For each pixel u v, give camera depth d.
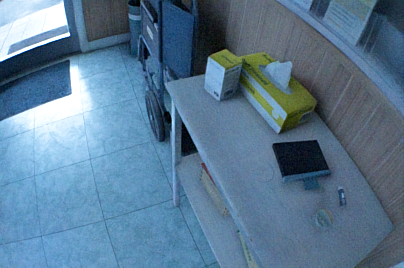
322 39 0.586
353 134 0.583
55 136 1.519
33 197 1.234
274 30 0.761
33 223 1.137
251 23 0.863
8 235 1.051
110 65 2.006
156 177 1.420
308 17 0.616
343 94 0.583
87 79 1.883
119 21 2.047
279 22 0.726
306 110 0.606
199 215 0.874
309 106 0.600
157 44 1.203
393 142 0.462
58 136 1.521
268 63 0.686
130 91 1.826
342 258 0.431
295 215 0.493
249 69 0.656
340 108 0.606
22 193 1.234
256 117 0.654
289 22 0.684
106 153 1.483
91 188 1.330
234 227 0.855
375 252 0.550
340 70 0.568
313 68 0.659
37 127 1.550
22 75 1.889
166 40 1.086
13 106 1.642
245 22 0.895
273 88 0.618
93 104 1.720
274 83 0.640
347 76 0.552
